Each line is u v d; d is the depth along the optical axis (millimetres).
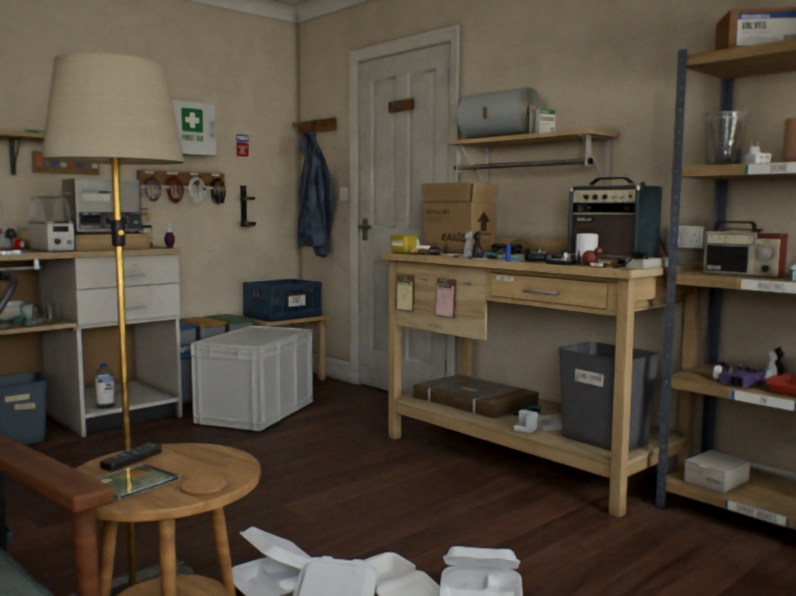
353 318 4634
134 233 3707
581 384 2852
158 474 1587
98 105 1722
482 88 3734
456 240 3422
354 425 3781
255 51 4659
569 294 2745
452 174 3916
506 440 3033
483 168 3513
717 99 2870
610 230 2852
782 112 2699
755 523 2620
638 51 3096
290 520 2625
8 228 3643
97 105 1722
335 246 4734
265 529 2550
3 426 3360
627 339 2585
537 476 3071
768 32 2435
